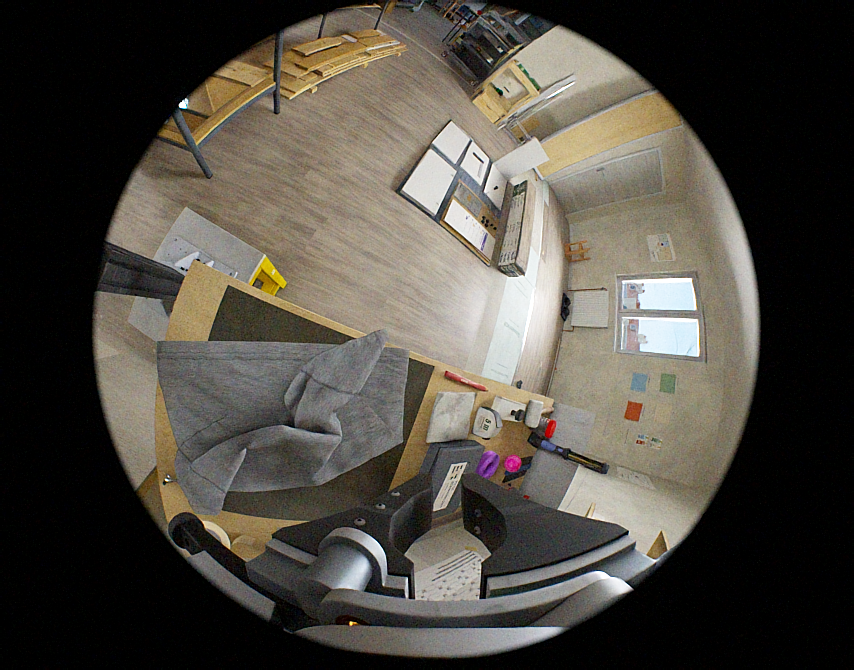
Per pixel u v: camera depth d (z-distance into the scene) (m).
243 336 0.191
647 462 1.119
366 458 0.283
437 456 0.344
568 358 2.572
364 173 0.932
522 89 1.260
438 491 0.342
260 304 0.203
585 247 2.812
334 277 0.912
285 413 0.220
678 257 1.350
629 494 0.699
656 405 1.305
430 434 0.358
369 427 0.295
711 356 0.837
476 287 1.500
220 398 0.168
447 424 0.378
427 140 1.157
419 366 0.351
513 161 1.475
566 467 0.591
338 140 0.804
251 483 0.177
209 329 0.163
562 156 1.826
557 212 2.761
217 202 0.513
